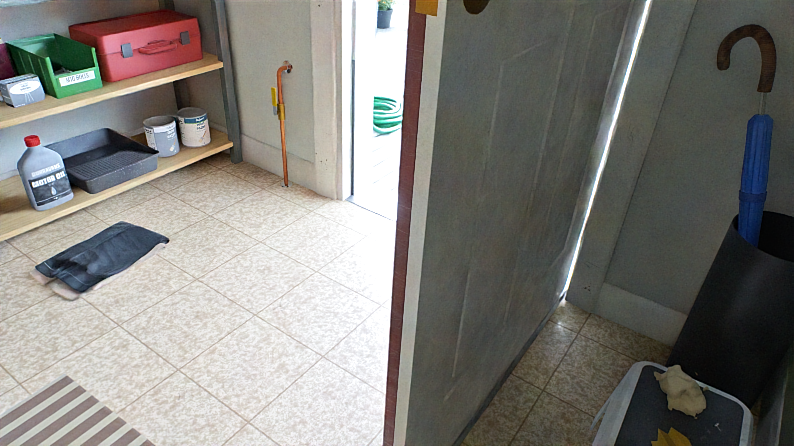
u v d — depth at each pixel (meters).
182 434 1.197
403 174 0.642
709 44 1.160
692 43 1.177
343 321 1.516
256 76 2.031
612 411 1.066
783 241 1.201
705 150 1.253
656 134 1.300
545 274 1.333
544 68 0.810
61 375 1.306
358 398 1.302
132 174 1.891
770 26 1.087
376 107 2.805
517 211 0.956
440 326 0.830
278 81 1.898
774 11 1.073
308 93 1.912
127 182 1.884
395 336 0.783
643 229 1.419
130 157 1.944
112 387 1.290
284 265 1.709
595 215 1.467
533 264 1.211
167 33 1.868
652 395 1.076
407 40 0.560
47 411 1.222
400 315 0.756
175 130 2.052
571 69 0.911
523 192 0.945
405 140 0.618
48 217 1.690
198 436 1.195
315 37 1.758
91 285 1.556
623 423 1.017
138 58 1.815
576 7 0.822
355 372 1.368
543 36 0.770
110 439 1.173
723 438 1.001
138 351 1.387
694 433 1.007
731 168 1.237
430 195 0.638
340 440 1.205
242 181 2.132
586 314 1.595
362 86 1.897
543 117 0.899
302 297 1.590
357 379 1.350
